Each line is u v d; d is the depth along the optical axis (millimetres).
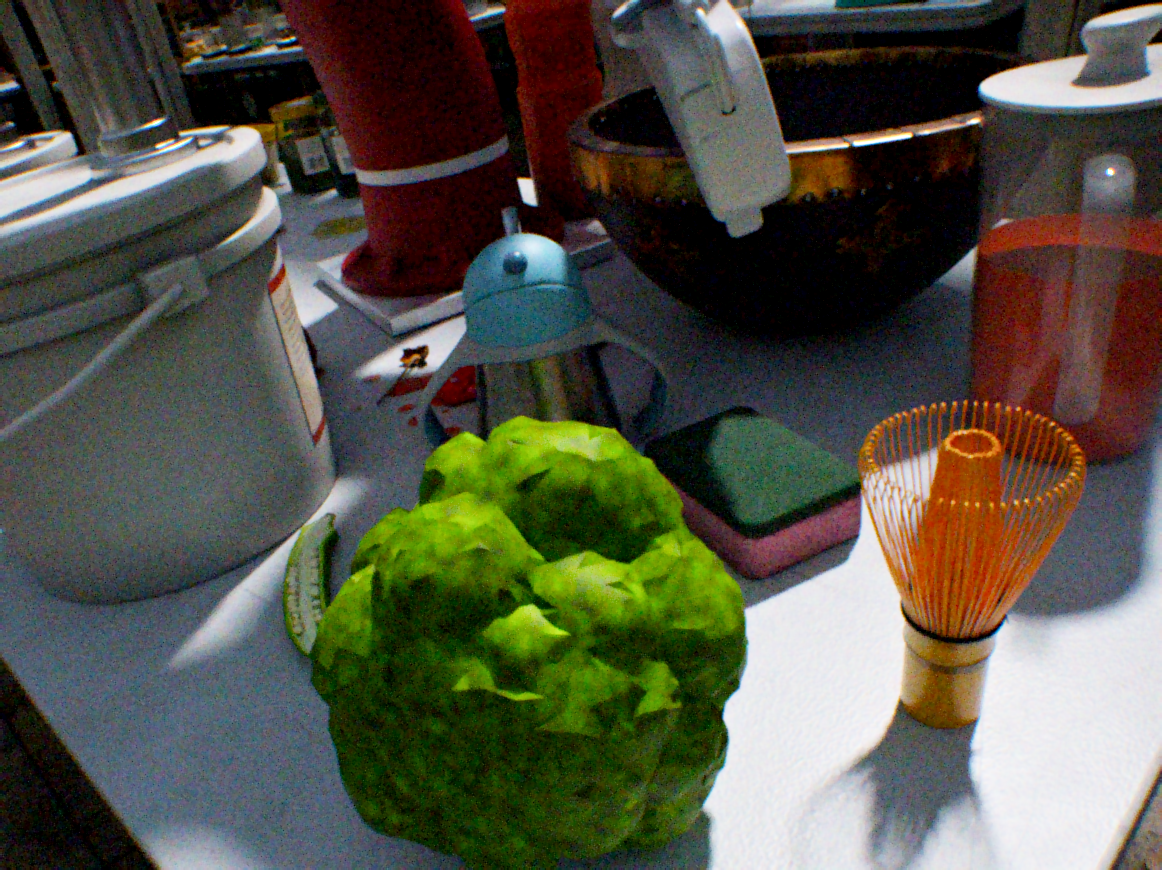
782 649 365
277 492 487
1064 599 359
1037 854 273
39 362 390
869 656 353
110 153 457
